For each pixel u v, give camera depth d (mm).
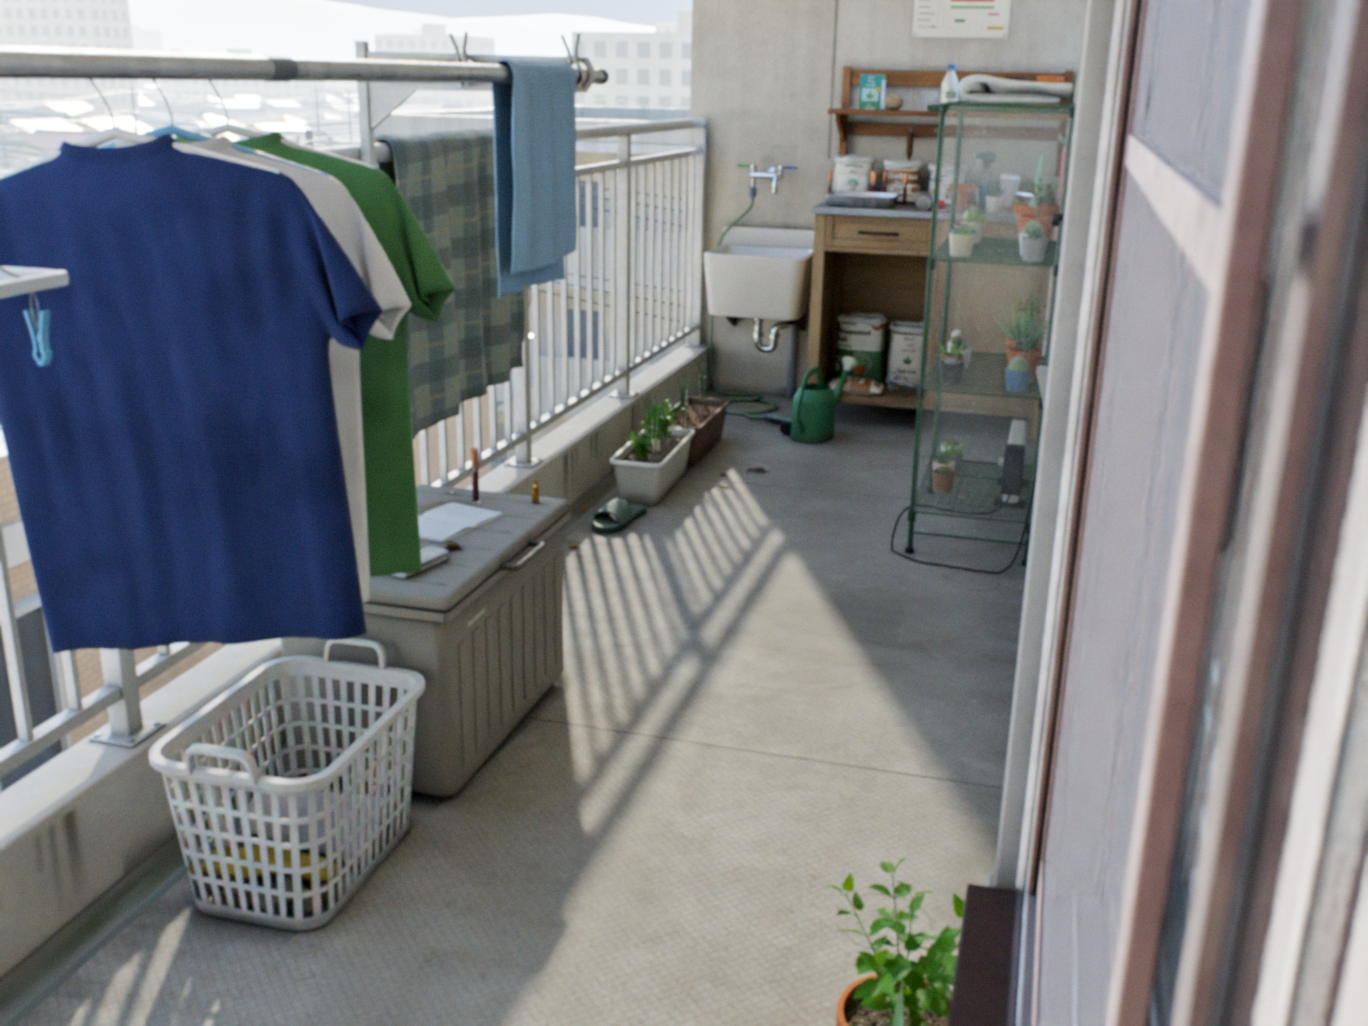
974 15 5092
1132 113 1194
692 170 5402
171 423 1832
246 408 1822
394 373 2101
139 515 1866
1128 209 1219
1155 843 475
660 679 3001
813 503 4279
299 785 1964
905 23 5170
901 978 1614
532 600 2731
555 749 2679
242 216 1738
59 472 1850
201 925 2104
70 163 1718
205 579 1902
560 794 2511
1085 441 1309
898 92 5253
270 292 1767
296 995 1950
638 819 2432
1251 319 414
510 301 3676
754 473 4592
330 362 1981
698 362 5578
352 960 2029
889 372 5402
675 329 5389
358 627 1925
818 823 2432
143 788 2259
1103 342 1261
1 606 1985
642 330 4955
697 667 3067
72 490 1859
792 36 5295
